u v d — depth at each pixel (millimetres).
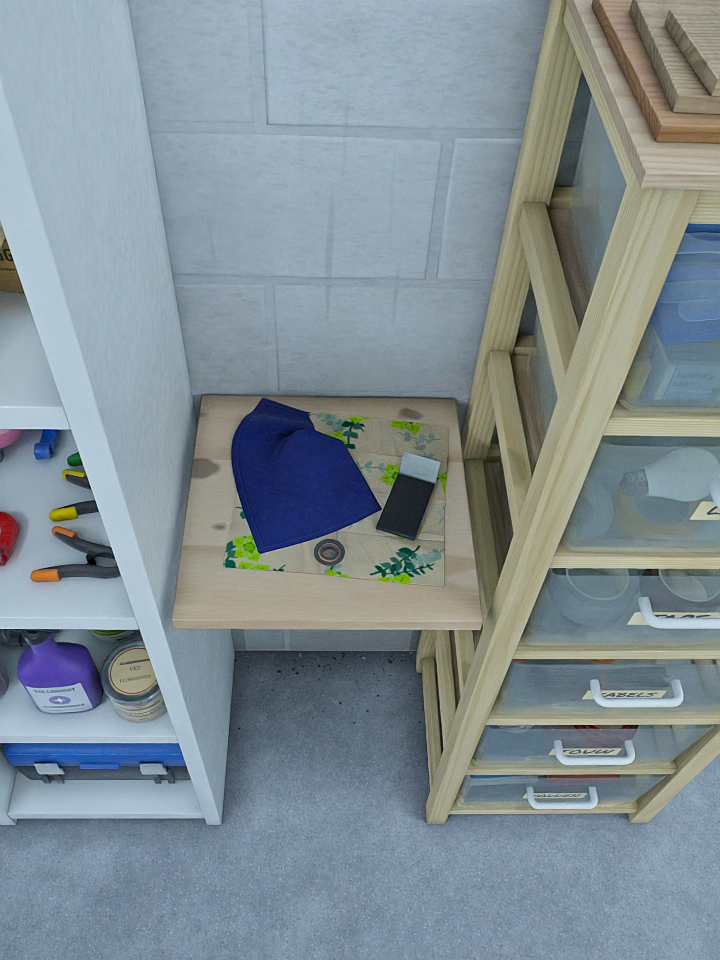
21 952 1451
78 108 626
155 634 996
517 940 1489
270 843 1577
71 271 614
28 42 519
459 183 937
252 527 1050
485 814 1623
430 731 1649
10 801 1548
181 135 888
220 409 1176
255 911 1504
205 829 1588
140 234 842
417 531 1053
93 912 1494
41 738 1250
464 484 1107
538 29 808
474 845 1587
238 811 1611
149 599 932
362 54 824
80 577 1000
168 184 933
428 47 820
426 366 1159
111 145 724
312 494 1072
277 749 1688
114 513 804
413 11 793
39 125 541
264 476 1101
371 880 1542
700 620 933
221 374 1166
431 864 1563
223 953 1461
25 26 513
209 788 1429
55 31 570
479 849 1582
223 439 1142
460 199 953
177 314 1060
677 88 537
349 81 845
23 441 1128
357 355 1141
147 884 1525
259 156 908
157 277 930
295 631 1752
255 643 1793
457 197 951
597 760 1271
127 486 798
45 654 1147
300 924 1493
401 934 1489
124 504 793
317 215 967
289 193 944
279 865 1553
